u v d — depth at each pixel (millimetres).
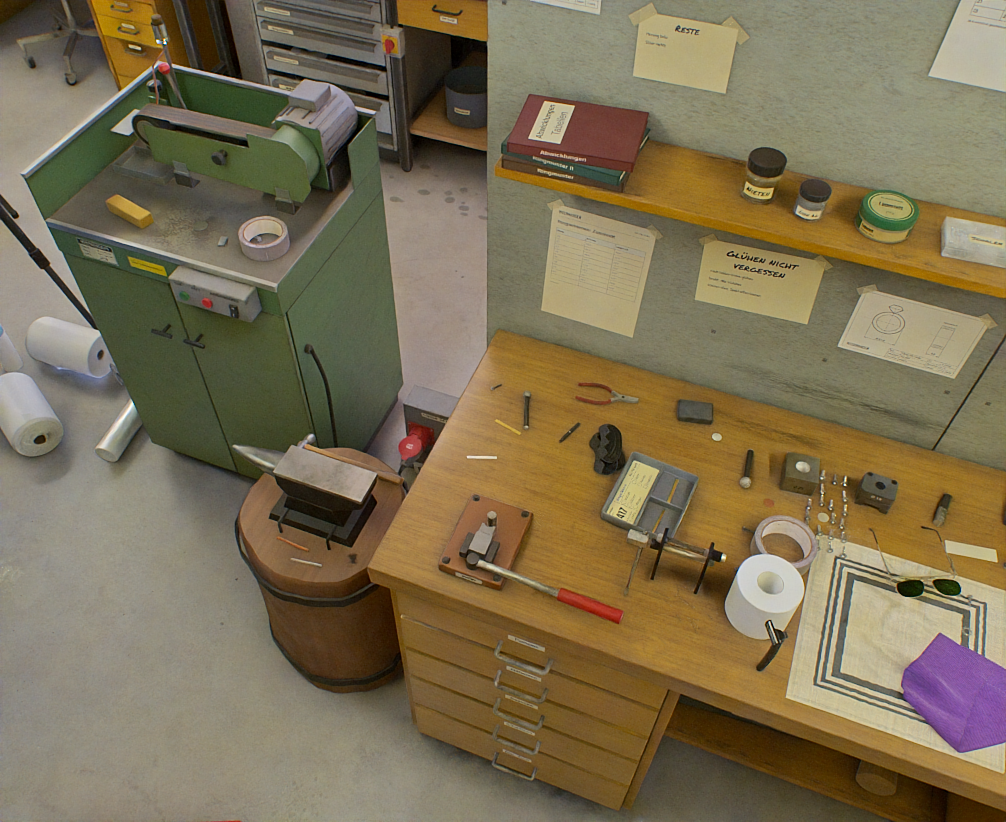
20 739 2276
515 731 1949
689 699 2134
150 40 3795
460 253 3491
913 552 1615
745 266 1612
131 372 2493
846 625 1520
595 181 1398
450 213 3648
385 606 2136
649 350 1857
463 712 1982
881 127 1339
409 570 1581
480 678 1801
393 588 1609
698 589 1532
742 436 1781
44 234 3538
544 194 1661
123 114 2244
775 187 1371
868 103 1320
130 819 2157
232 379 2323
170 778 2219
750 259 1597
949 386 1642
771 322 1685
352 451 2153
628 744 1769
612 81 1445
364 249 2350
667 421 1804
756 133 1419
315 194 2180
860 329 1621
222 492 2764
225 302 1990
